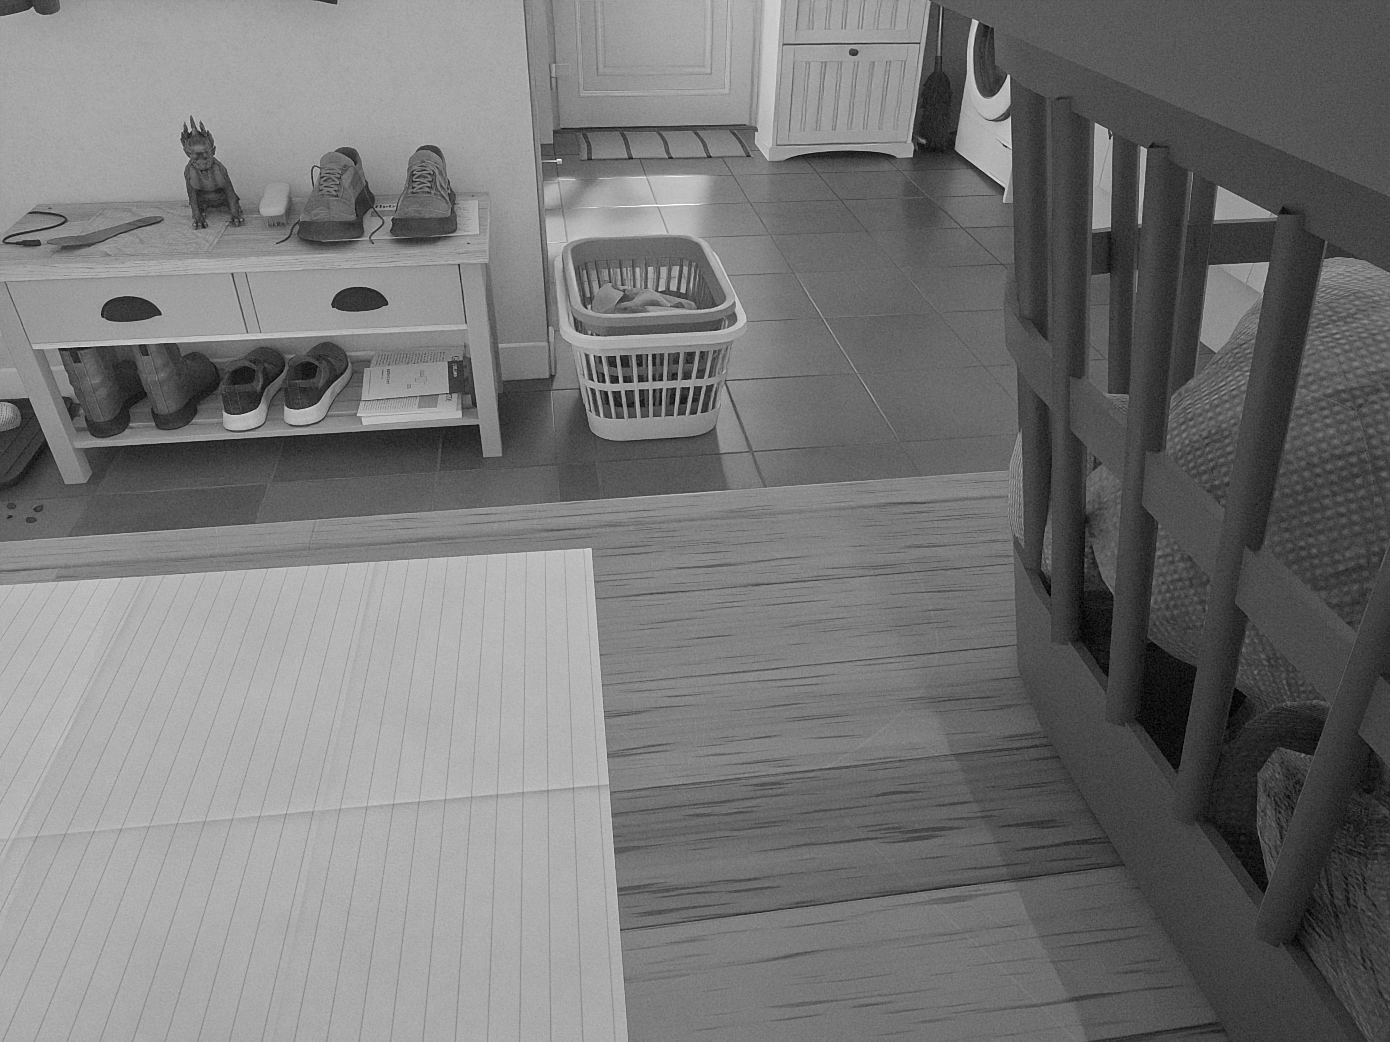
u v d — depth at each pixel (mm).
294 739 275
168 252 1786
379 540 351
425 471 2052
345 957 223
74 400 2248
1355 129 95
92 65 1887
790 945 227
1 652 300
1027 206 221
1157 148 158
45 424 1910
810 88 3831
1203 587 202
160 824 251
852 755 274
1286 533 188
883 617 321
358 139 2035
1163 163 159
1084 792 255
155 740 273
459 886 238
